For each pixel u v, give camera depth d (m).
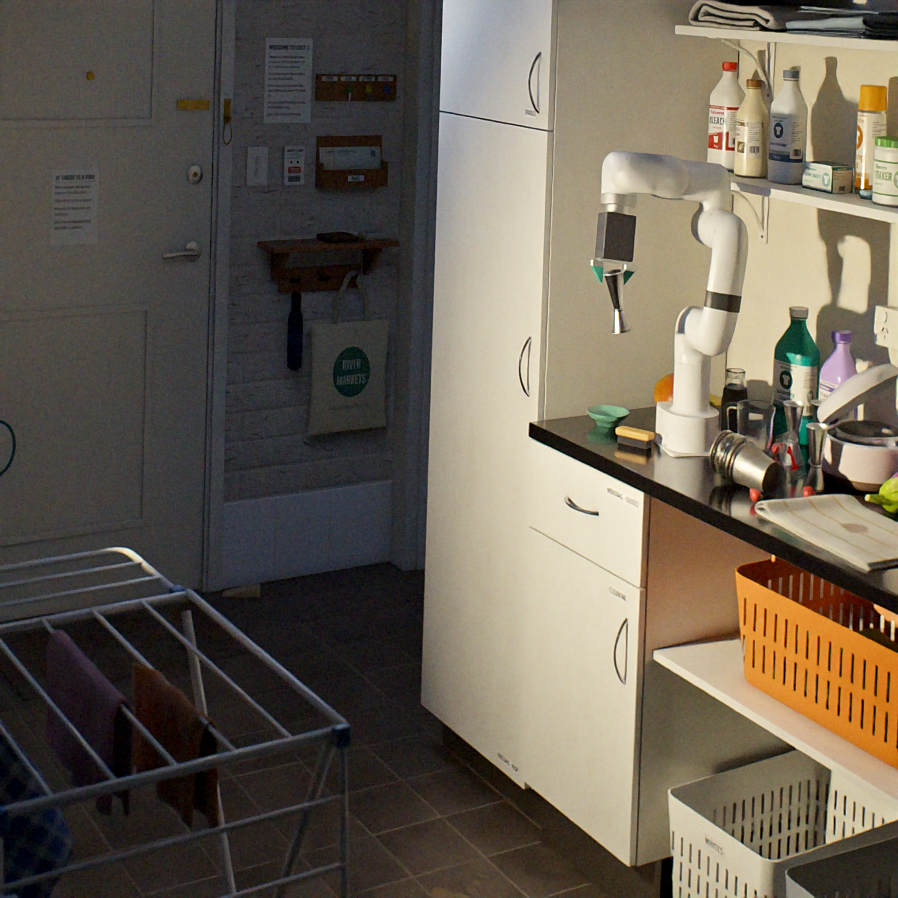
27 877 2.154
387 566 5.646
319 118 5.465
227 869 2.517
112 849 3.774
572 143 3.859
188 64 5.218
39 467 5.045
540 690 3.775
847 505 3.254
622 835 3.500
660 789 3.510
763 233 4.018
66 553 5.105
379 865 3.751
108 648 4.868
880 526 3.148
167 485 5.264
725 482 3.409
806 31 3.563
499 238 4.002
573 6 3.838
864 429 3.522
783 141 3.741
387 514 5.674
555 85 3.829
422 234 5.564
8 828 1.953
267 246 5.298
